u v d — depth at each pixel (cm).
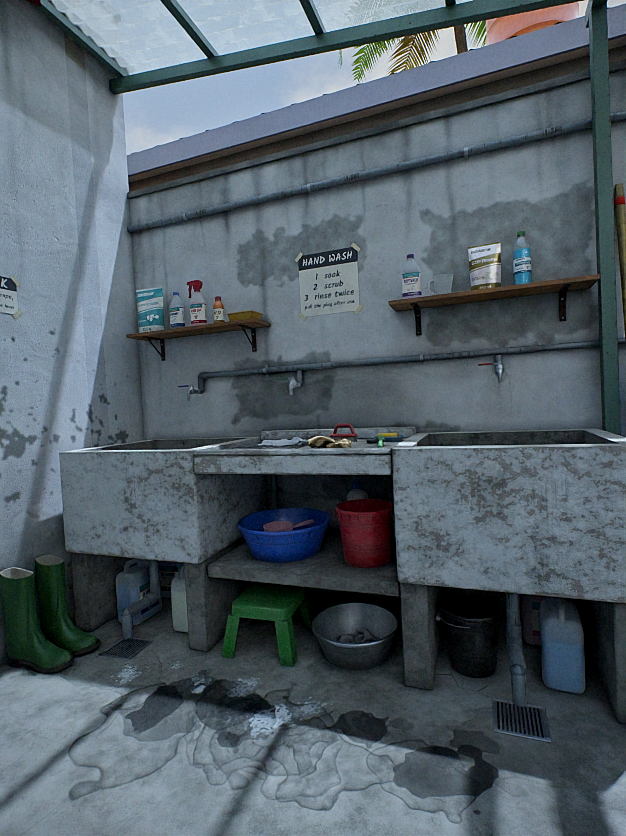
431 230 202.1
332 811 109.1
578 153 181.0
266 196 225.5
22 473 193.5
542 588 135.4
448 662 167.3
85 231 229.5
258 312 224.6
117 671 172.6
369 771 120.3
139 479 186.8
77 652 184.8
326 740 132.0
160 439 254.1
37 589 197.8
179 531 181.0
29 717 148.9
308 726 138.1
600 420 182.6
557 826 102.5
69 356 217.7
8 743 137.6
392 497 213.8
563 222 183.9
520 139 185.0
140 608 194.1
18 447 192.3
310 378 225.6
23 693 162.0
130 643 192.4
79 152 227.9
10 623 178.6
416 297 189.1
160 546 184.6
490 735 130.6
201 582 182.0
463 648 157.2
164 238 252.2
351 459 154.4
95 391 231.5
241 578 177.7
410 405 208.9
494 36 544.7
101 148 241.5
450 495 143.5
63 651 179.0
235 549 201.2
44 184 208.7
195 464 176.8
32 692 162.3
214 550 188.9
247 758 126.9
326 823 106.1
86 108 233.1
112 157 248.6
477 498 140.7
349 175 210.6
